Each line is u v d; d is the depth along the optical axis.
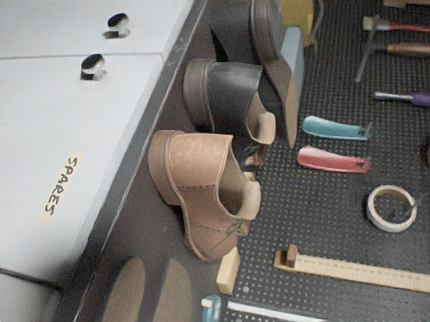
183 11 0.518
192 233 0.484
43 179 0.395
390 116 0.879
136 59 0.472
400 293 0.665
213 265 0.635
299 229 0.777
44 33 0.564
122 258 0.359
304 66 1.030
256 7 0.485
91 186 0.375
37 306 0.315
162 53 0.472
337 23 1.099
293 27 0.944
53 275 0.329
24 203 0.383
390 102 0.901
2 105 0.486
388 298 0.666
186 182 0.389
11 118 0.466
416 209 0.743
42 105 0.465
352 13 1.111
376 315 0.655
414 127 0.848
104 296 0.330
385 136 0.852
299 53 0.873
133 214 0.372
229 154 0.435
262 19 0.484
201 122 0.484
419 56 0.951
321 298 0.693
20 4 0.643
